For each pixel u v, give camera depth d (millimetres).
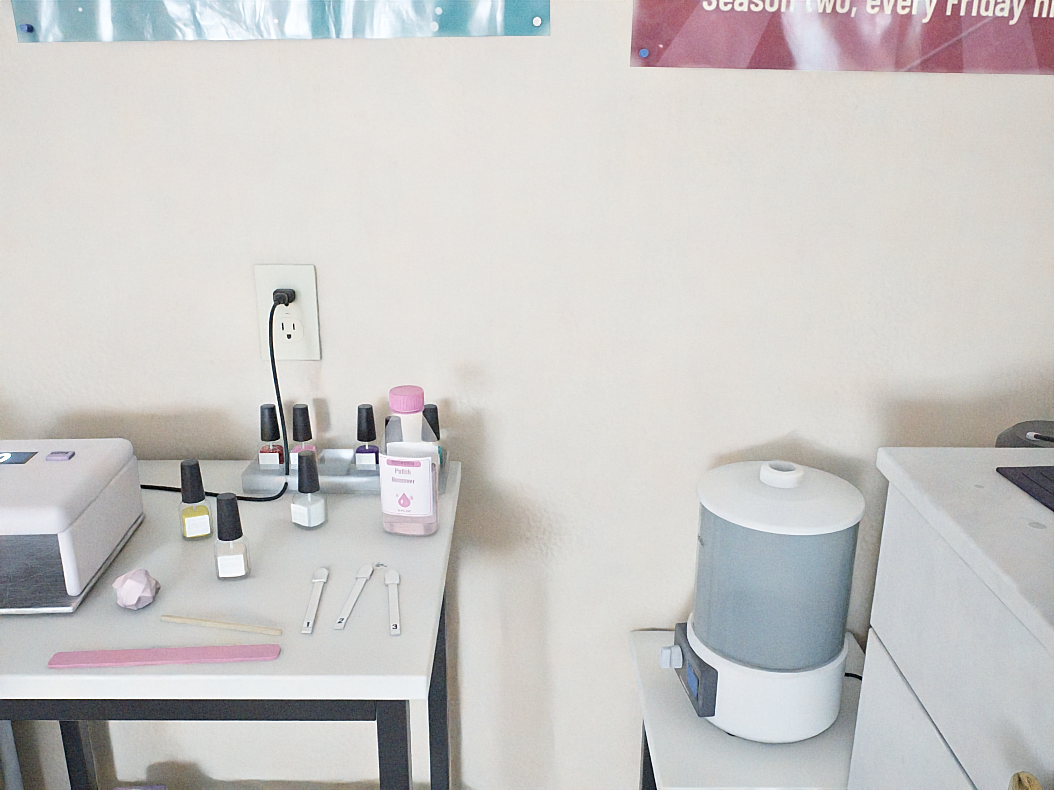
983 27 1007
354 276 1090
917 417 1147
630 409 1142
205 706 764
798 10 1001
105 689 731
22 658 749
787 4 999
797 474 982
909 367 1127
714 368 1126
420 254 1082
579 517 1187
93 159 1048
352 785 1314
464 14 1001
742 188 1060
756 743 1017
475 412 1143
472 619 1232
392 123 1037
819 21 1004
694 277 1092
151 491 1055
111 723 1281
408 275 1090
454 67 1019
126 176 1054
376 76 1022
